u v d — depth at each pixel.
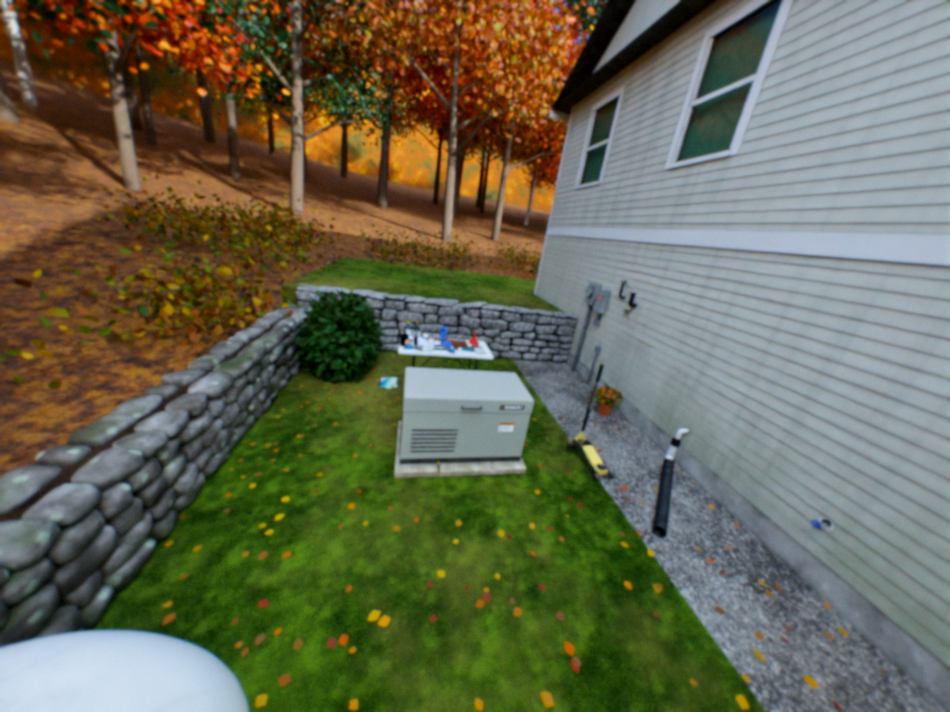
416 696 1.601
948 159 2.023
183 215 6.270
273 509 2.448
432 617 1.930
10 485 1.571
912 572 2.050
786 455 2.759
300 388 4.124
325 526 2.383
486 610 2.019
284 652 1.680
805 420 2.647
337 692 1.571
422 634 1.848
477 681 1.691
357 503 2.617
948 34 2.056
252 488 2.595
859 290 2.384
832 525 2.436
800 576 2.613
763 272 3.039
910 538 2.070
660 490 3.211
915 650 2.021
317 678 1.607
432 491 2.859
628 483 3.374
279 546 2.192
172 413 2.224
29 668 0.763
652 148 4.602
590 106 6.392
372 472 2.960
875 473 2.239
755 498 2.975
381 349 5.691
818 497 2.534
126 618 1.710
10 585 1.309
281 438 3.197
